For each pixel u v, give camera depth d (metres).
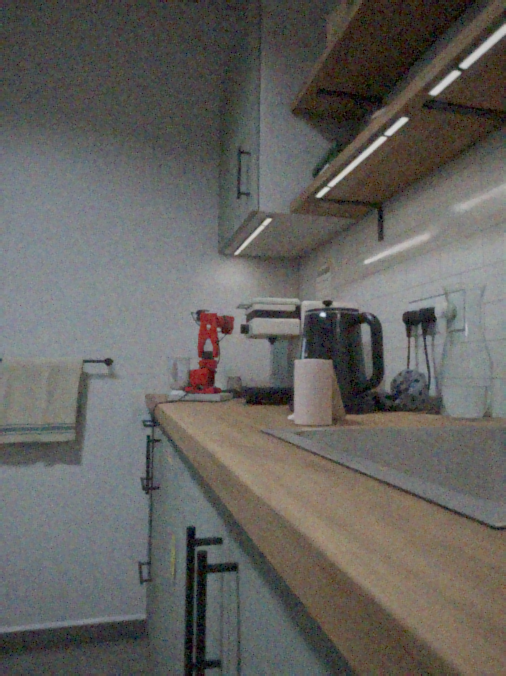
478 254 1.092
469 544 0.250
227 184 1.967
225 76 2.072
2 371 1.861
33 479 1.924
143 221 2.082
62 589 1.924
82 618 1.934
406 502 0.332
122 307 2.041
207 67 2.188
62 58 2.047
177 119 2.143
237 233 1.827
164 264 2.092
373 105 1.568
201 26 2.194
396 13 1.169
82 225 2.025
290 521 0.291
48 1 2.048
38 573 1.908
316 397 0.822
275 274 2.202
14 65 2.002
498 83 0.879
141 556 1.998
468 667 0.145
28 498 1.916
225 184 2.007
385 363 1.464
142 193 2.089
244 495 0.396
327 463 0.475
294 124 1.618
